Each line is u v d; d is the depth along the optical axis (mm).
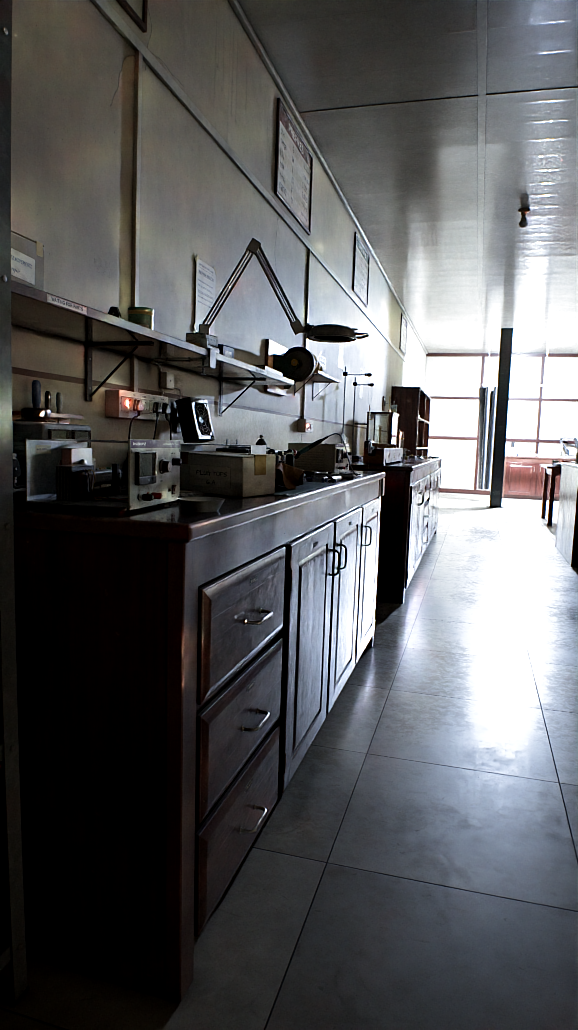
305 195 4244
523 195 5075
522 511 10642
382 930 1360
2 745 1082
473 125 3984
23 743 1191
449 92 3614
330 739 2251
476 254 6718
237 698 1324
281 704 1704
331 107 3836
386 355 8310
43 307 1445
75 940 1208
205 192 2781
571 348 12681
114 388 2195
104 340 1932
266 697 1522
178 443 1355
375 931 1357
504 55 3235
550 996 1197
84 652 1133
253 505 1374
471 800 1884
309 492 1793
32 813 1203
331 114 3920
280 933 1343
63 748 1167
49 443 1269
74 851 1186
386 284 7941
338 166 4677
